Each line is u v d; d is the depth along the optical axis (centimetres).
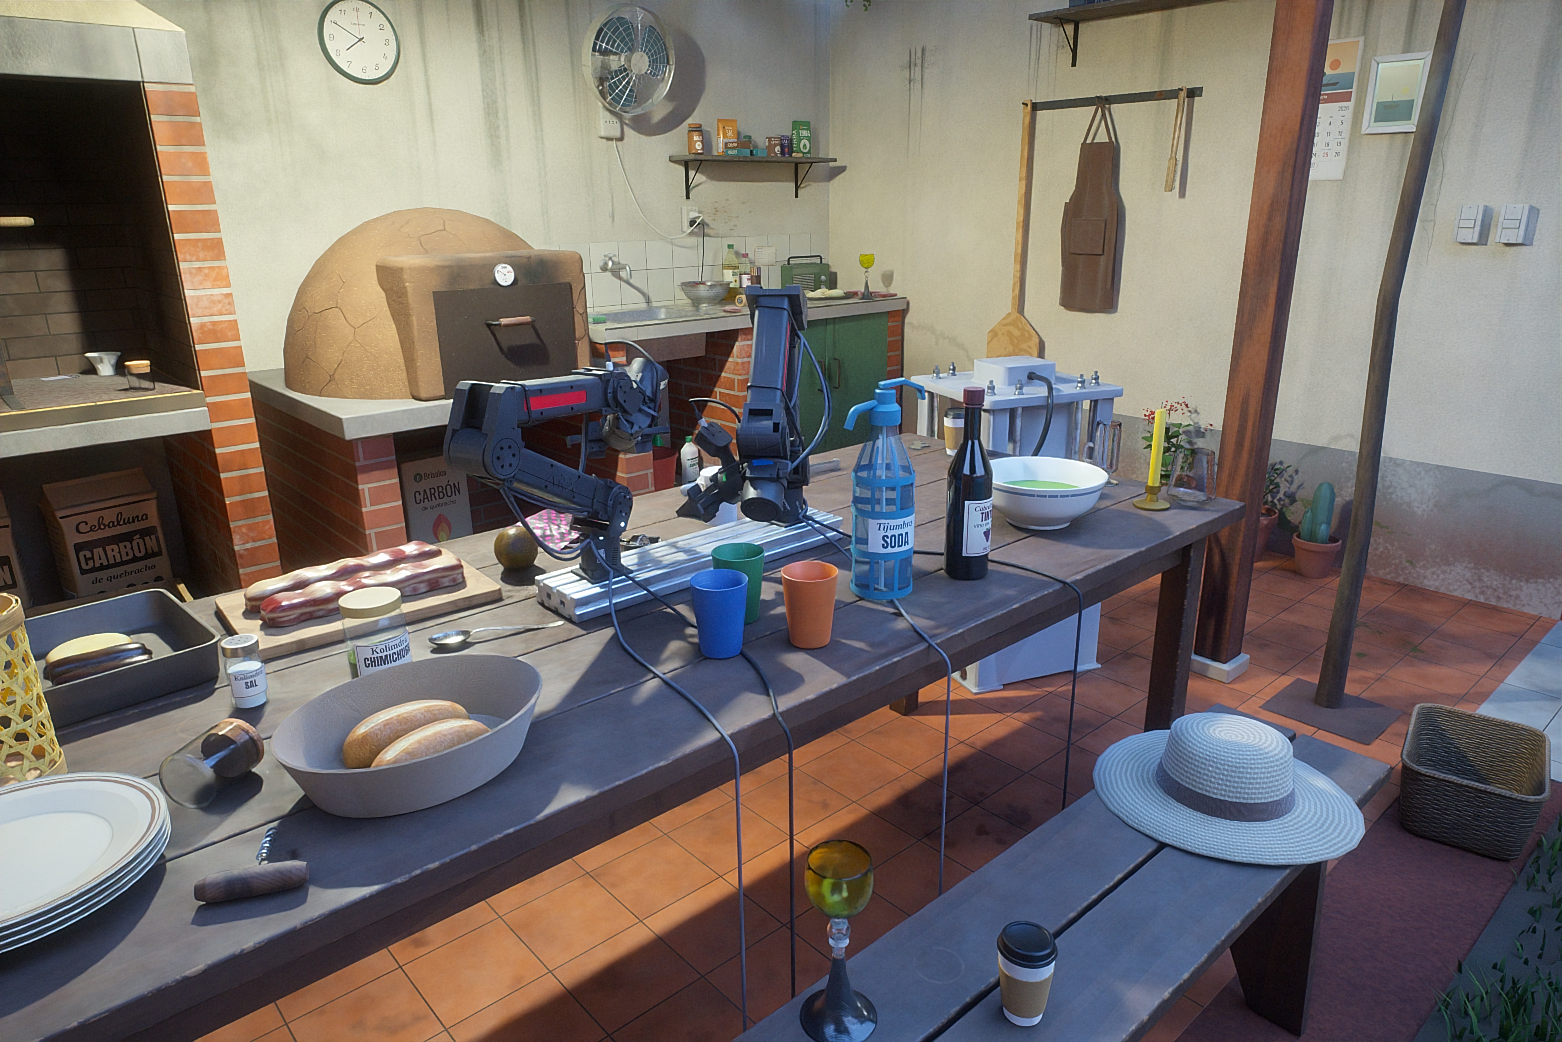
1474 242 323.0
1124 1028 112.6
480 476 131.9
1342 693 272.6
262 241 356.3
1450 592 350.2
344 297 306.6
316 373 310.6
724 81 470.9
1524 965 181.6
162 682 124.8
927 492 208.8
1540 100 302.9
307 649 138.4
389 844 95.9
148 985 78.8
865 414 504.3
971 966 121.9
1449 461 341.7
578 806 102.7
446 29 382.0
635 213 454.9
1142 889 135.1
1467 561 344.2
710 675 129.3
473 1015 173.6
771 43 483.9
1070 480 194.3
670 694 124.4
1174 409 411.9
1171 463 418.1
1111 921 129.2
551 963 185.3
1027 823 225.0
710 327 423.2
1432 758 241.7
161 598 145.5
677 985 179.7
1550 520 323.9
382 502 298.5
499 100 401.7
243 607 148.5
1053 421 271.9
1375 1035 167.6
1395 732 261.0
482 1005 175.8
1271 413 270.3
